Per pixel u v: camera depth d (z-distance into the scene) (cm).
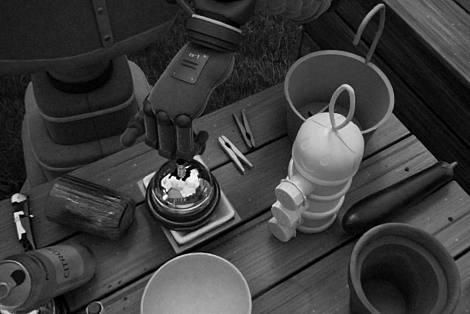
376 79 80.6
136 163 78.9
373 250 64.7
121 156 79.4
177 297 66.0
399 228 63.9
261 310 67.9
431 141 112.3
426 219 78.1
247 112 86.6
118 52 84.3
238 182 78.6
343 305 69.3
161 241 72.0
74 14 75.9
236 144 82.7
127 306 66.6
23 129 123.1
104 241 71.3
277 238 74.0
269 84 193.9
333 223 76.2
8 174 162.1
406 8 104.1
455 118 103.3
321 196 66.5
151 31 85.3
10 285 53.7
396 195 75.1
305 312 68.3
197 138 62.8
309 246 73.8
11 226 71.3
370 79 81.6
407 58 108.3
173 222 66.8
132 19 81.9
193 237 67.8
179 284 66.2
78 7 75.4
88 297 66.7
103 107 101.6
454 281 60.5
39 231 71.3
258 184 78.7
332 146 60.4
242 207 76.2
